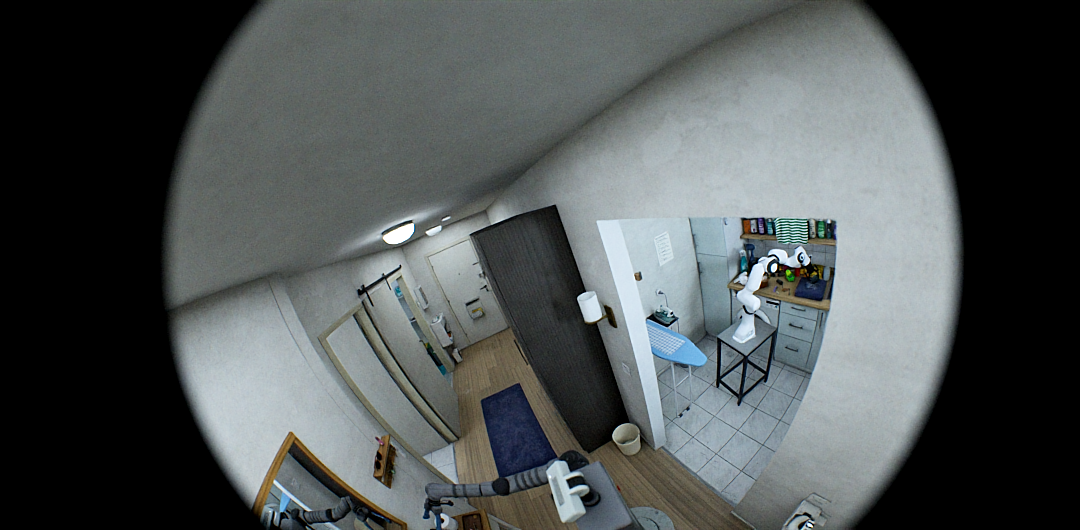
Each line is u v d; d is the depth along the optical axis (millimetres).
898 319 129
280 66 66
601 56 362
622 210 918
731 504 816
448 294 4579
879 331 177
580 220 1272
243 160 109
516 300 1438
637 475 1446
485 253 1342
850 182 206
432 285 4437
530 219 1420
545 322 1524
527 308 1469
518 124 646
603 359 1736
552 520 1198
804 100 224
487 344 4674
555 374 1594
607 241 1166
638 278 2144
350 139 289
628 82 529
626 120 680
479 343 4812
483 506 1392
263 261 429
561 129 864
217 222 117
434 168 729
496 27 208
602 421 1832
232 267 256
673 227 2335
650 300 2309
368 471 629
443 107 371
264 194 209
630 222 2116
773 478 463
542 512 1292
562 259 1523
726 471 1112
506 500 1456
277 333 543
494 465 1903
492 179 1486
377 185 589
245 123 75
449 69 263
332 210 537
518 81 385
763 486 512
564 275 1540
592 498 528
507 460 1947
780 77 241
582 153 985
